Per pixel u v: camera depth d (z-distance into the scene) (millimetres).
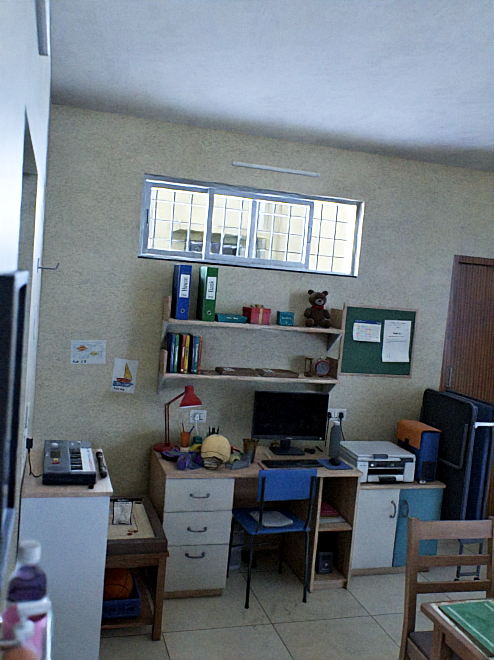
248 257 4208
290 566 4141
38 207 2466
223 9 2201
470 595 3979
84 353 3900
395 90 2924
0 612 2345
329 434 4439
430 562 2698
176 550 3554
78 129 3760
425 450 4168
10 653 794
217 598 3674
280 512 3923
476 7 2023
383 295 4449
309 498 3643
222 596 3702
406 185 4414
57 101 3644
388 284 4452
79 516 2397
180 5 2198
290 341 4284
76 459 2601
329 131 3803
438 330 4606
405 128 3584
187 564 3582
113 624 3160
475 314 4770
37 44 1593
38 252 2858
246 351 4201
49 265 3791
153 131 3885
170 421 4101
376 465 4050
